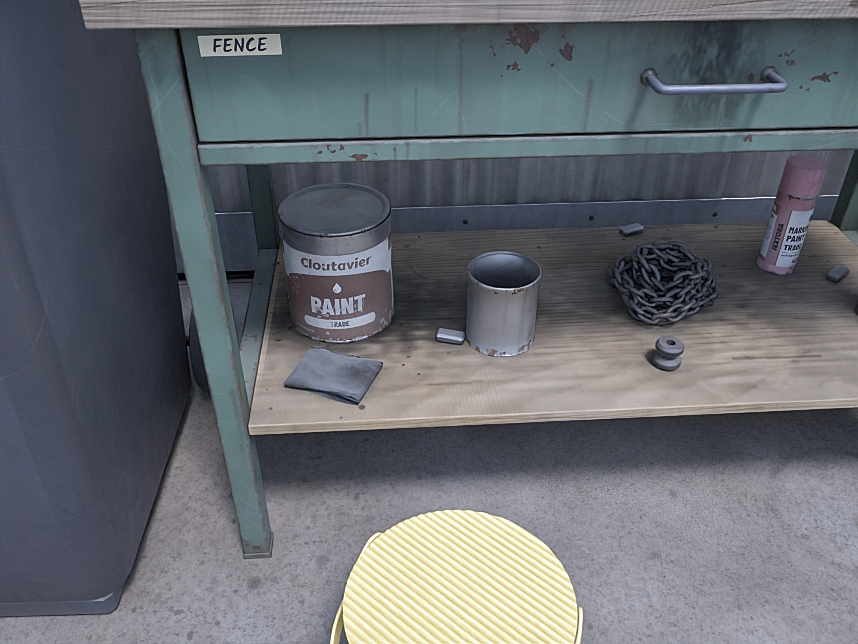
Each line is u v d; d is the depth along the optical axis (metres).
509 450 1.417
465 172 1.761
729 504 1.315
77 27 0.884
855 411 1.506
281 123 0.818
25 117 0.763
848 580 1.194
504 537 0.946
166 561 1.217
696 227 1.522
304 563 1.215
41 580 1.068
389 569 0.907
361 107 0.814
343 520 1.284
